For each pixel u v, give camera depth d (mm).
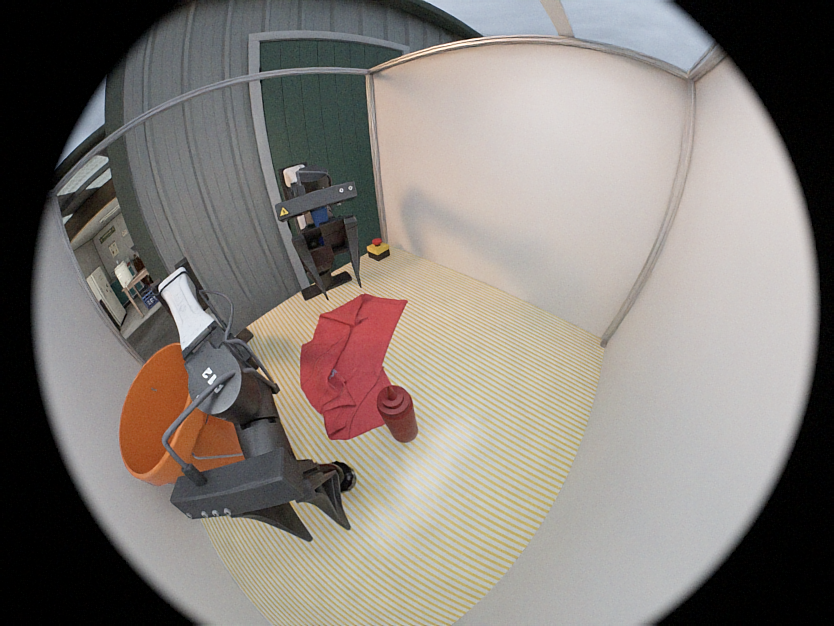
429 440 400
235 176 646
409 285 784
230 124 478
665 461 101
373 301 721
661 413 156
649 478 108
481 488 318
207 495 60
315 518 260
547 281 614
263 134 618
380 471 350
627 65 132
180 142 347
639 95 167
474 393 477
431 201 733
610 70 170
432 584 173
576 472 283
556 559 128
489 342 586
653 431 153
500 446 380
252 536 189
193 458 143
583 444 336
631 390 269
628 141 259
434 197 715
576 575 76
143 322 1868
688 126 117
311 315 681
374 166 775
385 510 290
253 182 730
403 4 464
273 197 821
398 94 528
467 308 688
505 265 688
